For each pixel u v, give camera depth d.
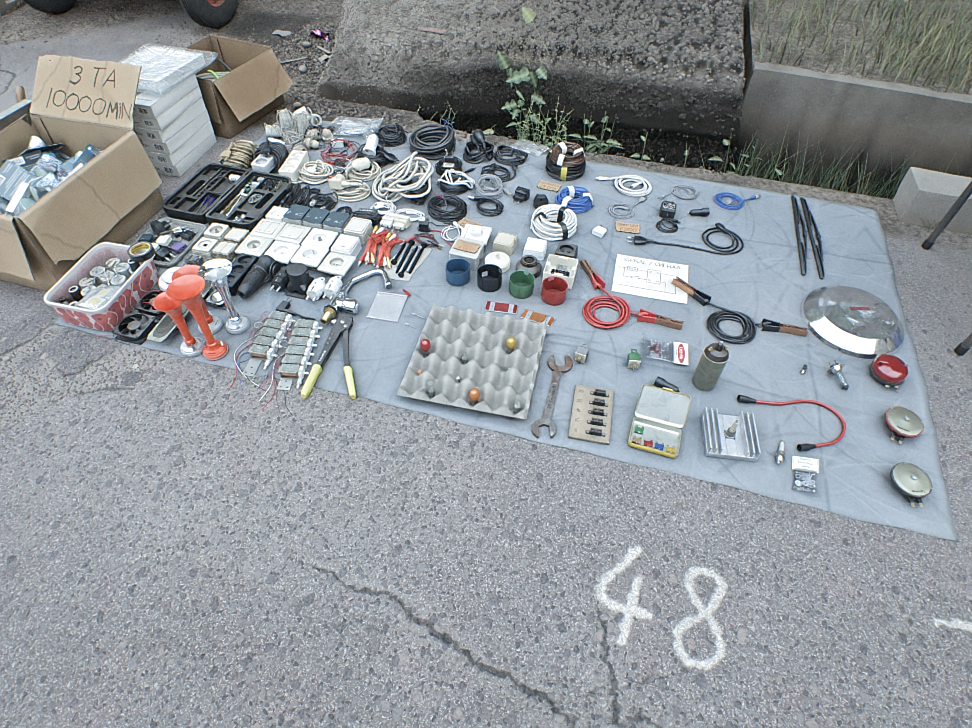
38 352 1.495
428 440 1.335
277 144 2.021
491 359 1.464
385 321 1.571
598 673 1.026
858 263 1.745
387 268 1.703
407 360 1.484
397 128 2.160
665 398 1.338
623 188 1.962
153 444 1.320
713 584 1.129
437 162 2.037
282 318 1.536
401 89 2.265
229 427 1.353
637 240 1.778
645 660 1.040
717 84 2.117
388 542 1.180
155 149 1.949
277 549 1.167
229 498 1.237
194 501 1.232
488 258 1.702
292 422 1.363
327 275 1.686
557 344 1.523
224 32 2.838
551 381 1.444
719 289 1.663
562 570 1.146
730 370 1.471
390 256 1.741
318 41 2.778
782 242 1.803
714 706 0.992
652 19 2.263
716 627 1.077
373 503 1.234
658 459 1.306
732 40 2.164
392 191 1.855
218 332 1.541
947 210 1.819
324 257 1.737
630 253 1.759
